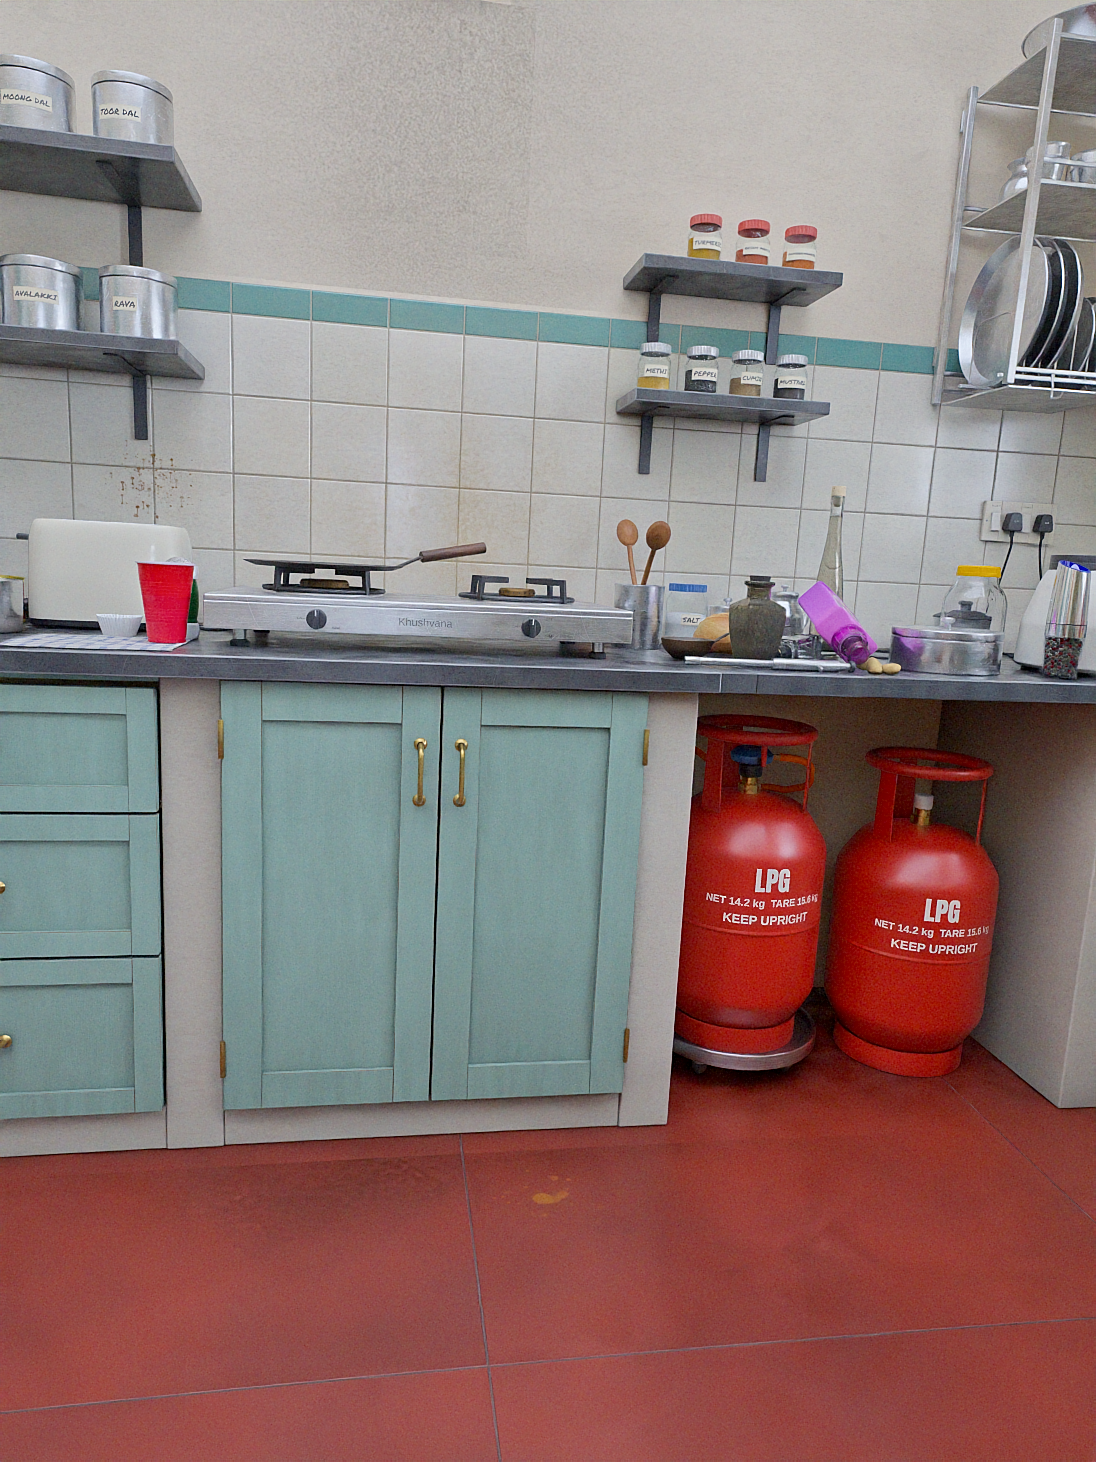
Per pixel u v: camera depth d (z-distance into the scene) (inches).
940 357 84.16
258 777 59.83
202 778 60.10
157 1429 44.04
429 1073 65.13
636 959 66.87
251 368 76.43
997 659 68.92
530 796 63.11
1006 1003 80.80
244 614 61.99
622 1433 44.91
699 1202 61.31
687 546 84.40
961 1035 77.45
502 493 81.14
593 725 62.62
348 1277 53.57
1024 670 74.58
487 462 80.50
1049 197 75.69
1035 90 79.05
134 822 59.24
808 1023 80.31
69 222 72.88
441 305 77.81
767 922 72.15
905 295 83.69
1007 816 81.08
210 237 74.51
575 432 81.19
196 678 59.00
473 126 76.03
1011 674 70.69
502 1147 65.95
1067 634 67.72
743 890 71.81
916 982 75.61
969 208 82.45
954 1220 60.96
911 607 88.67
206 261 74.75
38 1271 53.07
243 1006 62.25
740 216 80.38
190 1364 47.53
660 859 65.85
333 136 74.63
